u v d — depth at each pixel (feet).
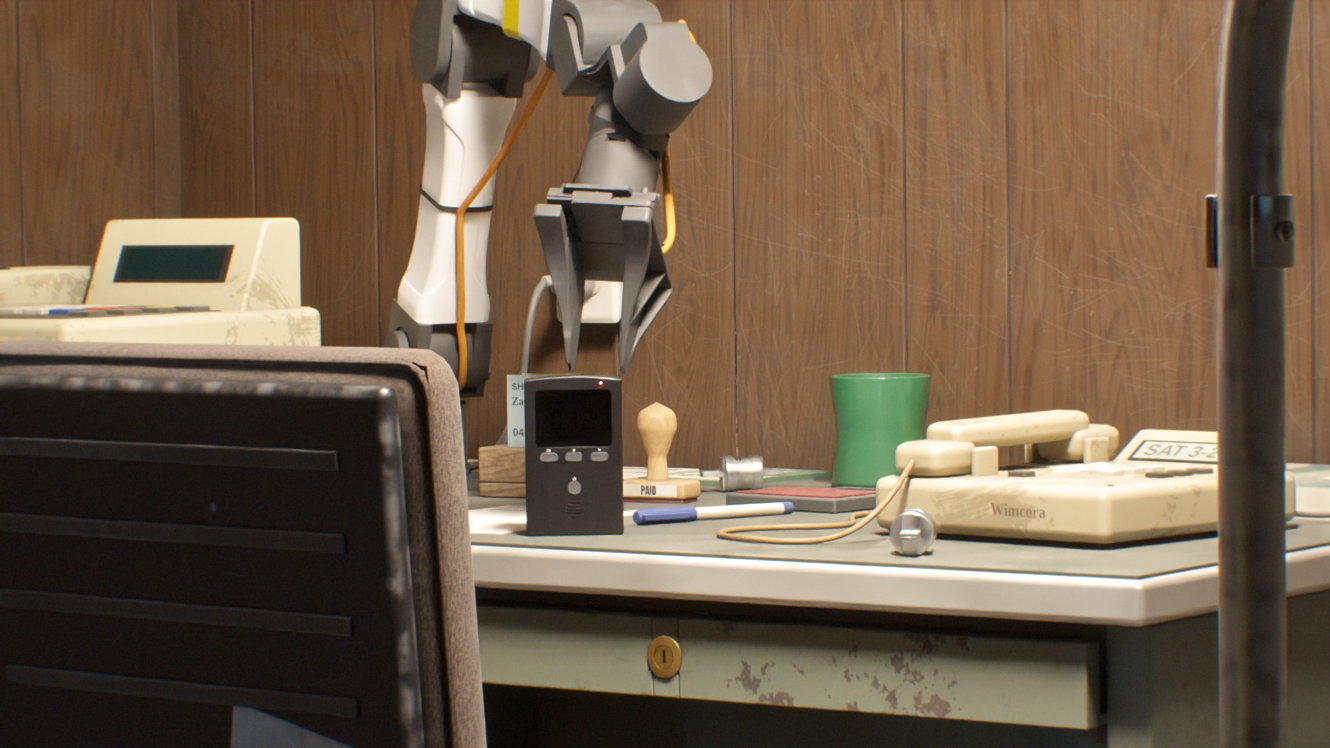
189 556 8.112
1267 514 5.983
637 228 9.323
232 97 12.488
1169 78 10.529
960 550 8.773
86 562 8.319
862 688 8.603
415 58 10.476
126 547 8.232
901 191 11.040
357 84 12.183
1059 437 9.382
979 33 10.868
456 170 10.506
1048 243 10.771
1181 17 10.500
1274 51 5.949
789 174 11.258
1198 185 10.493
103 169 12.351
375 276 12.177
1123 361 10.651
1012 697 8.380
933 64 10.959
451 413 7.779
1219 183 5.991
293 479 7.887
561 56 9.684
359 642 7.828
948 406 10.983
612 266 9.564
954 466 9.084
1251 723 5.997
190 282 10.928
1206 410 10.511
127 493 8.208
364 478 7.759
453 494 7.788
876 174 11.086
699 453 11.489
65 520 8.332
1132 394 10.640
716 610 8.902
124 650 8.279
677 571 8.823
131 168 12.452
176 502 8.116
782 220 11.280
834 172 11.168
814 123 11.200
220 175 12.533
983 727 10.725
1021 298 10.829
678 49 9.429
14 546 8.461
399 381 7.793
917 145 11.002
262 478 7.944
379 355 7.833
